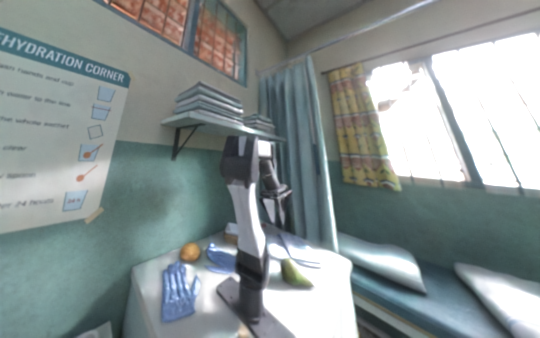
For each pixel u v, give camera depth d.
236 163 0.359
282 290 0.426
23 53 0.390
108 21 0.544
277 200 0.490
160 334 0.303
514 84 0.822
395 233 0.984
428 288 0.662
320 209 0.715
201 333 0.310
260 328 0.318
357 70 1.231
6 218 0.333
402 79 1.199
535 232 0.695
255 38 1.357
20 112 0.371
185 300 0.366
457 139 0.909
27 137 0.372
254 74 1.230
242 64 1.200
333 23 1.594
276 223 0.848
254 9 1.449
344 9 1.520
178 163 0.638
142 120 0.567
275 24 1.733
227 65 2.492
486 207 0.790
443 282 0.706
